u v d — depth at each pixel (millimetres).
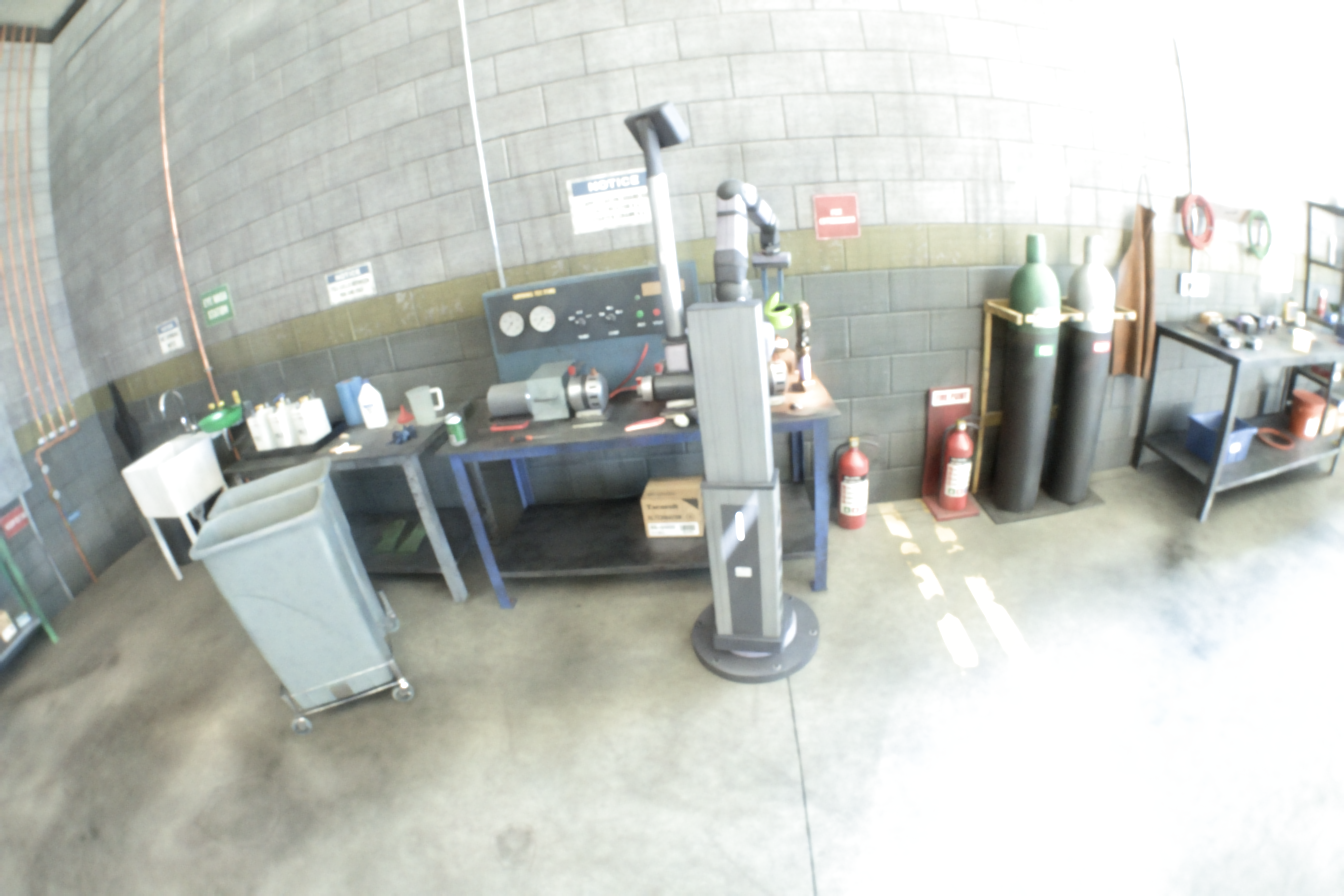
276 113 2018
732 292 1474
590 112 2032
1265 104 1444
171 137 2028
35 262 2088
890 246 2174
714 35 1868
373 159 2130
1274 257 1829
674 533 2303
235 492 1709
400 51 1916
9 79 1221
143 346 2581
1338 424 1866
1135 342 2117
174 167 2108
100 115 1902
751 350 1377
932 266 2192
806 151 2045
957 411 2426
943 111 1905
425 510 2166
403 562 2361
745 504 1550
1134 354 2139
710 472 1557
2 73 1135
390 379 2569
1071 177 1934
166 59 1810
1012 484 2297
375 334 2478
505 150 2113
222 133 2047
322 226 2264
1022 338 2046
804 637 1850
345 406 2457
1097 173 1901
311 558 1479
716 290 1507
